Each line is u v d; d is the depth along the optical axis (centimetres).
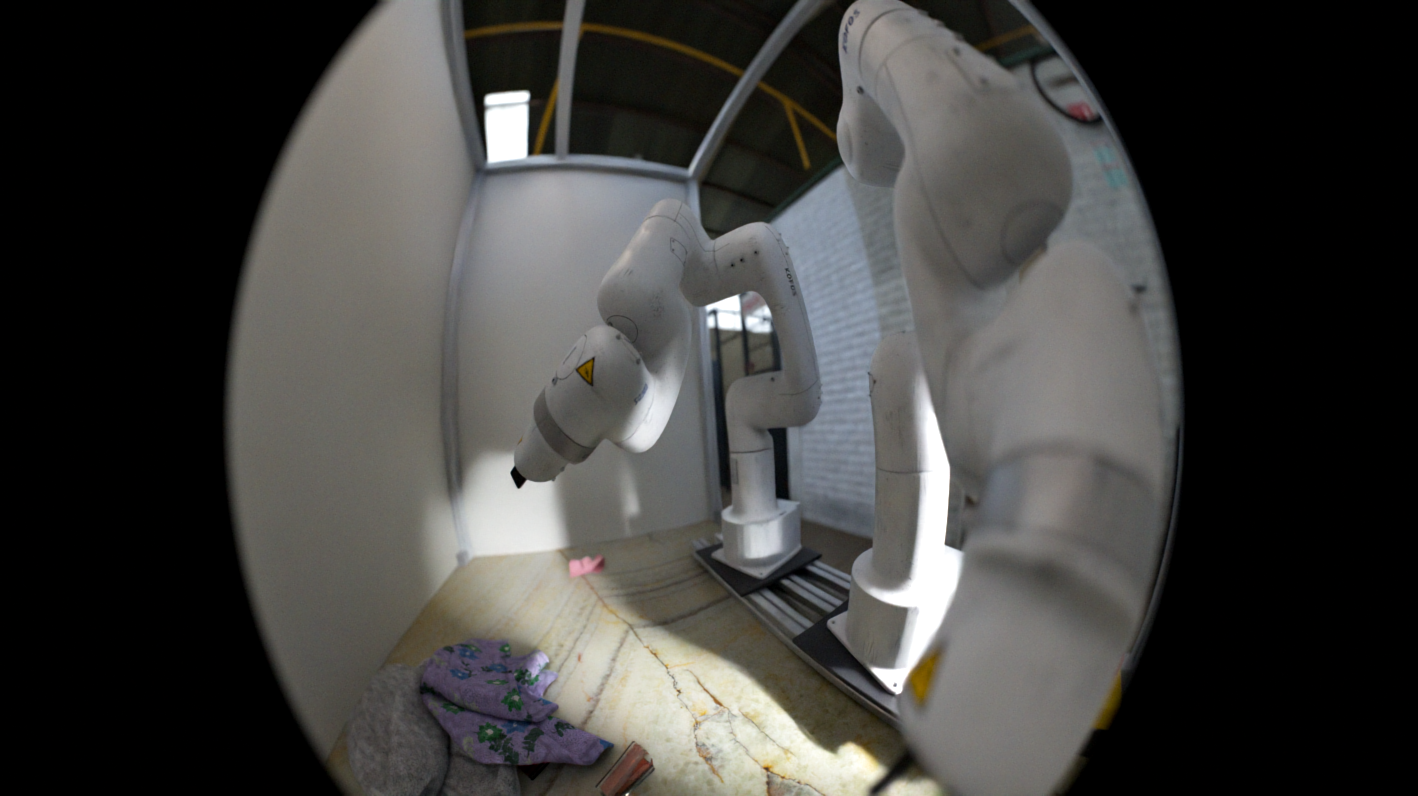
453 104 23.1
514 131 258.4
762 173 474.9
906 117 6.8
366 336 18.9
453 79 18.0
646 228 28.7
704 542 57.7
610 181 69.2
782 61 243.2
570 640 31.3
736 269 33.5
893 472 20.4
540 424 22.6
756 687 23.7
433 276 38.7
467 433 53.0
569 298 65.2
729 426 46.8
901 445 19.5
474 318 53.6
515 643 28.0
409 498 30.7
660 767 14.7
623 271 25.2
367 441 19.9
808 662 25.2
